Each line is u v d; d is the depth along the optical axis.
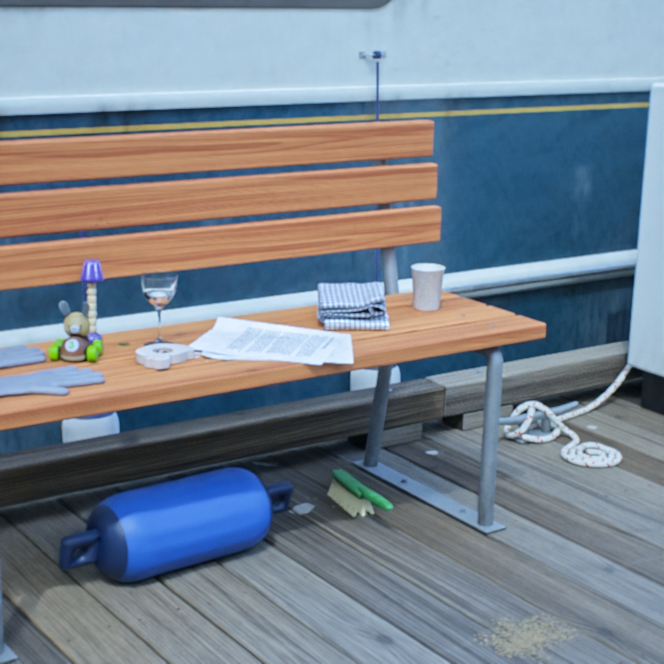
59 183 3.306
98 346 2.672
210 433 3.271
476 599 2.747
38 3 3.166
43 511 3.123
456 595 2.762
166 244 2.884
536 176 4.183
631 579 2.856
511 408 3.830
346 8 3.651
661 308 3.838
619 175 4.386
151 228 3.476
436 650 2.540
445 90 3.887
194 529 2.771
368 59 3.734
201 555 2.807
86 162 2.784
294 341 2.826
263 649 2.521
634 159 4.408
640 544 3.033
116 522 2.702
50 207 2.739
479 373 3.784
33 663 2.447
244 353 2.729
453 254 4.065
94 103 3.291
